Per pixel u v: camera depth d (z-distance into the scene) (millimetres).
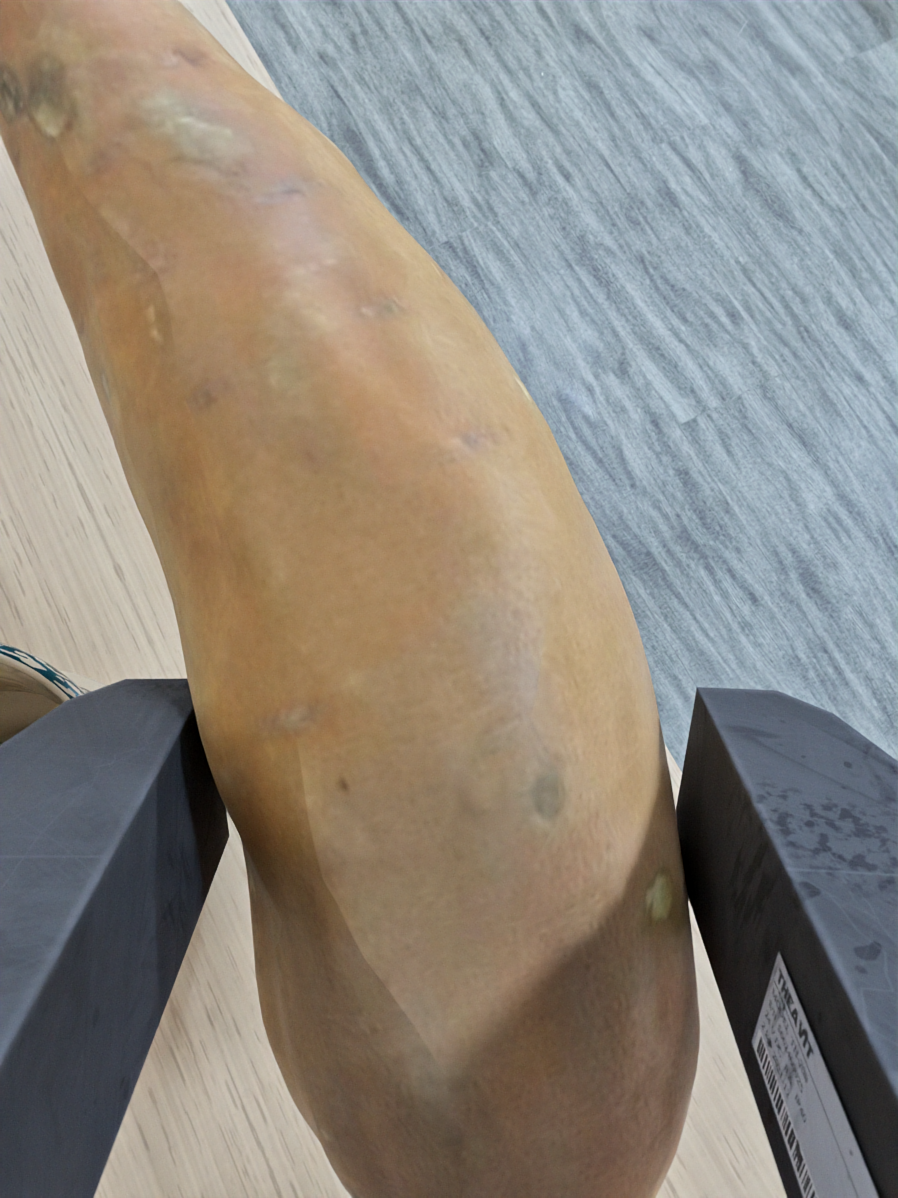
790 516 1185
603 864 81
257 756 79
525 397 91
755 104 1377
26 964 62
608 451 1206
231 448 79
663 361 1247
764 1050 76
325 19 1405
